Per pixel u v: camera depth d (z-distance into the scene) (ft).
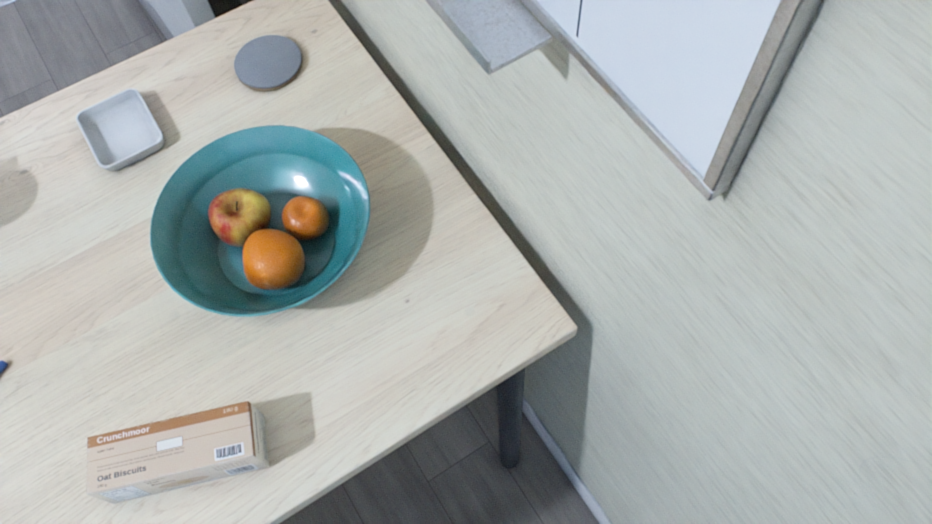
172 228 3.036
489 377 2.879
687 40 1.496
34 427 2.877
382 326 2.992
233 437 2.621
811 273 1.607
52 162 3.419
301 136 3.146
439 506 5.029
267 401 2.878
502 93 2.607
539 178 2.715
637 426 3.214
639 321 2.585
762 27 1.300
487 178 3.262
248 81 3.525
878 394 1.624
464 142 3.285
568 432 4.440
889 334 1.491
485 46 1.946
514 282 3.050
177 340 3.007
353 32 4.008
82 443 2.841
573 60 2.039
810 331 1.722
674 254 2.106
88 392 2.929
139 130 3.464
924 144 1.188
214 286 3.007
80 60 6.908
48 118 3.531
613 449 3.750
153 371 2.954
